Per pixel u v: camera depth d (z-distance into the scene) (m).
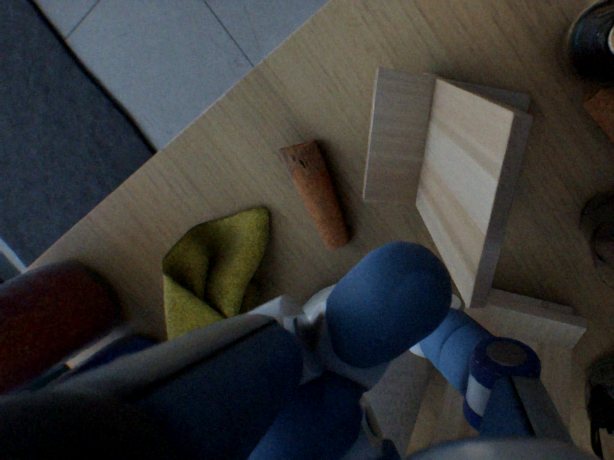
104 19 1.183
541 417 0.079
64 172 1.371
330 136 0.273
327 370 0.080
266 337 0.060
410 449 0.361
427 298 0.072
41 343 0.286
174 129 1.273
